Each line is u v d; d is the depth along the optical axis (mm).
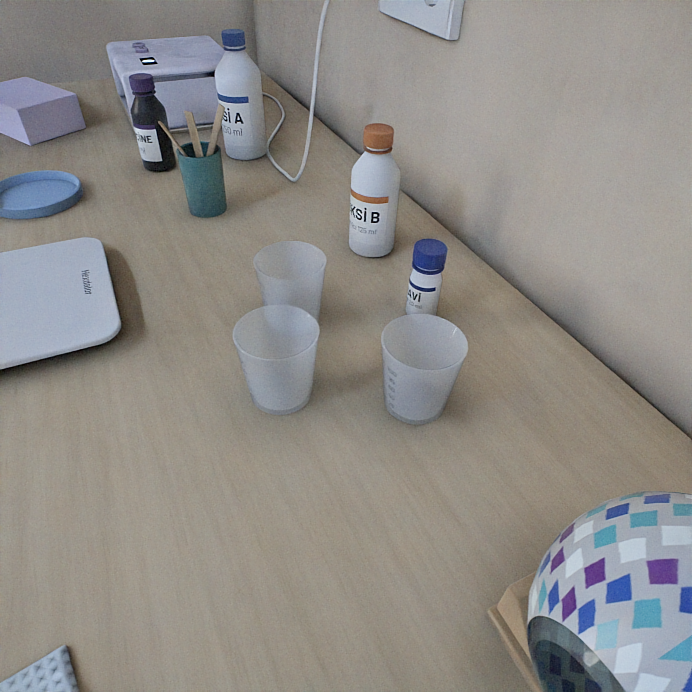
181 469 349
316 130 810
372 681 260
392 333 458
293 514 327
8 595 286
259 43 1077
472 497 339
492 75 496
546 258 496
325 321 467
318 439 370
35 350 403
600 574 196
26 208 577
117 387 401
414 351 442
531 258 514
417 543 315
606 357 461
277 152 743
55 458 352
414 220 609
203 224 588
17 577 293
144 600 286
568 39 410
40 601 284
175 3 992
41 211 585
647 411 399
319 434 374
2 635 271
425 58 583
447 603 289
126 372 413
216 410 387
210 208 593
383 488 342
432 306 459
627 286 422
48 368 414
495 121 509
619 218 412
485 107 516
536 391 411
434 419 387
